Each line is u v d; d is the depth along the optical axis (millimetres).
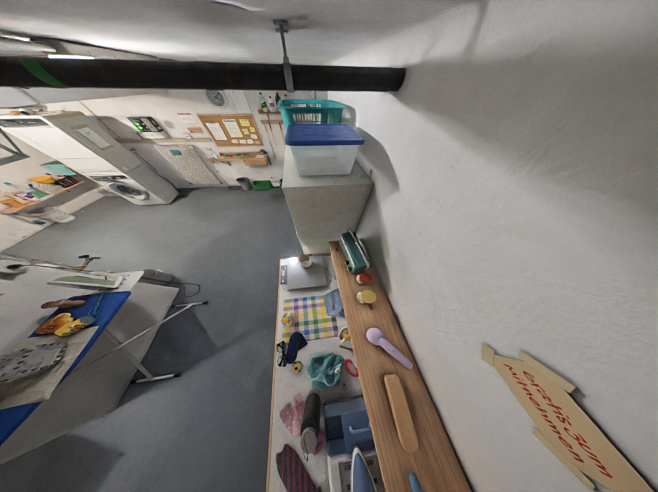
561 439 193
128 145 2648
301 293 1059
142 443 1075
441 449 380
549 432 203
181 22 310
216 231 2581
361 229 878
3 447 779
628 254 137
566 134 160
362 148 694
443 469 361
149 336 1484
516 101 192
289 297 1038
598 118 142
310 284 1064
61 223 2669
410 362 461
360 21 289
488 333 267
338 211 764
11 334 836
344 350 837
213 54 713
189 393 1248
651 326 132
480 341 283
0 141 2220
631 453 150
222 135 2652
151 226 2646
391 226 543
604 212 145
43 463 1014
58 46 471
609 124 137
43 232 2510
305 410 600
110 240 2407
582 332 168
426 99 323
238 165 3219
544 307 194
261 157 2842
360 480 465
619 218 138
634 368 142
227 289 1871
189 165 2990
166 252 2256
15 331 847
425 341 441
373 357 506
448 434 397
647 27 117
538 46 169
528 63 178
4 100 911
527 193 194
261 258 2203
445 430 406
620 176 135
